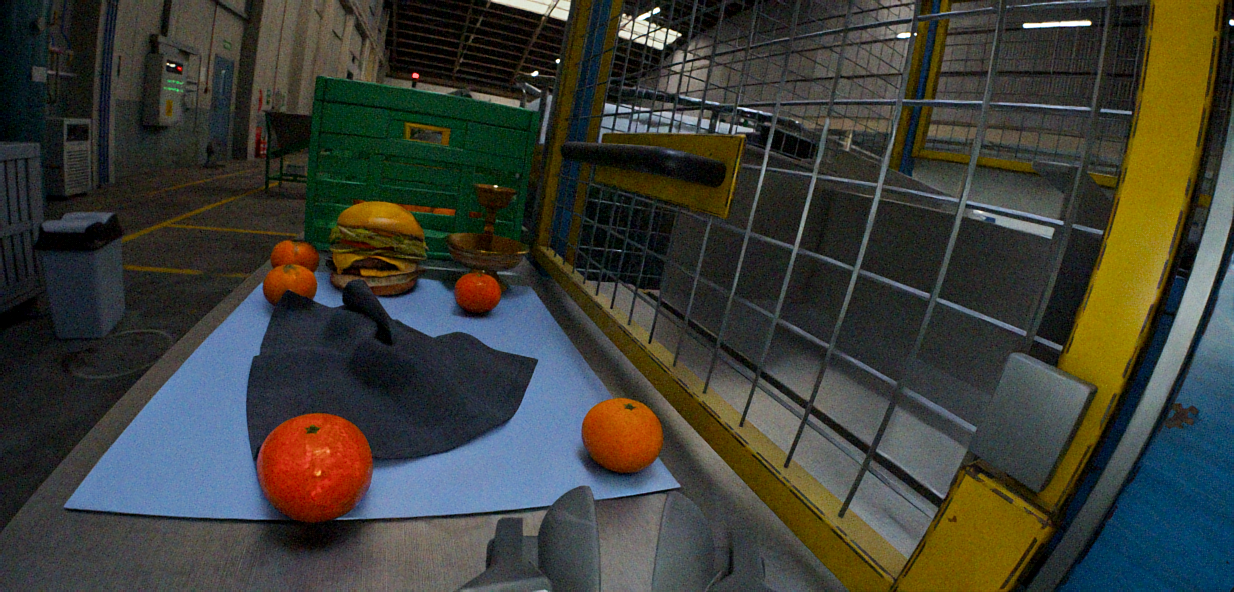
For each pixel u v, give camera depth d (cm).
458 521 21.8
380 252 48.1
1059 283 26.9
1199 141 8.1
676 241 75.4
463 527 21.5
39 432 81.5
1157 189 9.3
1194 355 8.8
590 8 61.9
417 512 21.4
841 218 83.9
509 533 9.5
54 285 115.9
